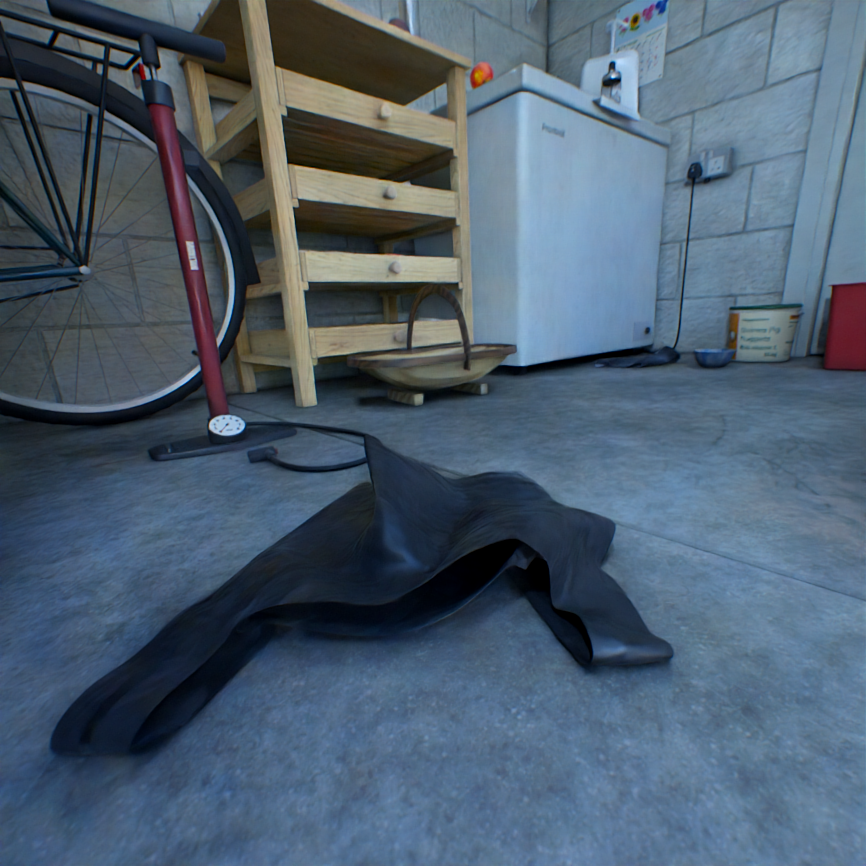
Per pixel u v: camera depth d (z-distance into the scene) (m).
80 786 0.238
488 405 1.123
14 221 1.118
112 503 0.615
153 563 0.454
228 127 1.254
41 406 1.024
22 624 0.371
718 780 0.224
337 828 0.211
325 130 1.201
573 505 0.540
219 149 1.240
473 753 0.243
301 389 1.195
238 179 1.412
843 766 0.230
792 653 0.301
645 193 1.788
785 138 1.628
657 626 0.331
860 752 0.236
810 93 1.562
